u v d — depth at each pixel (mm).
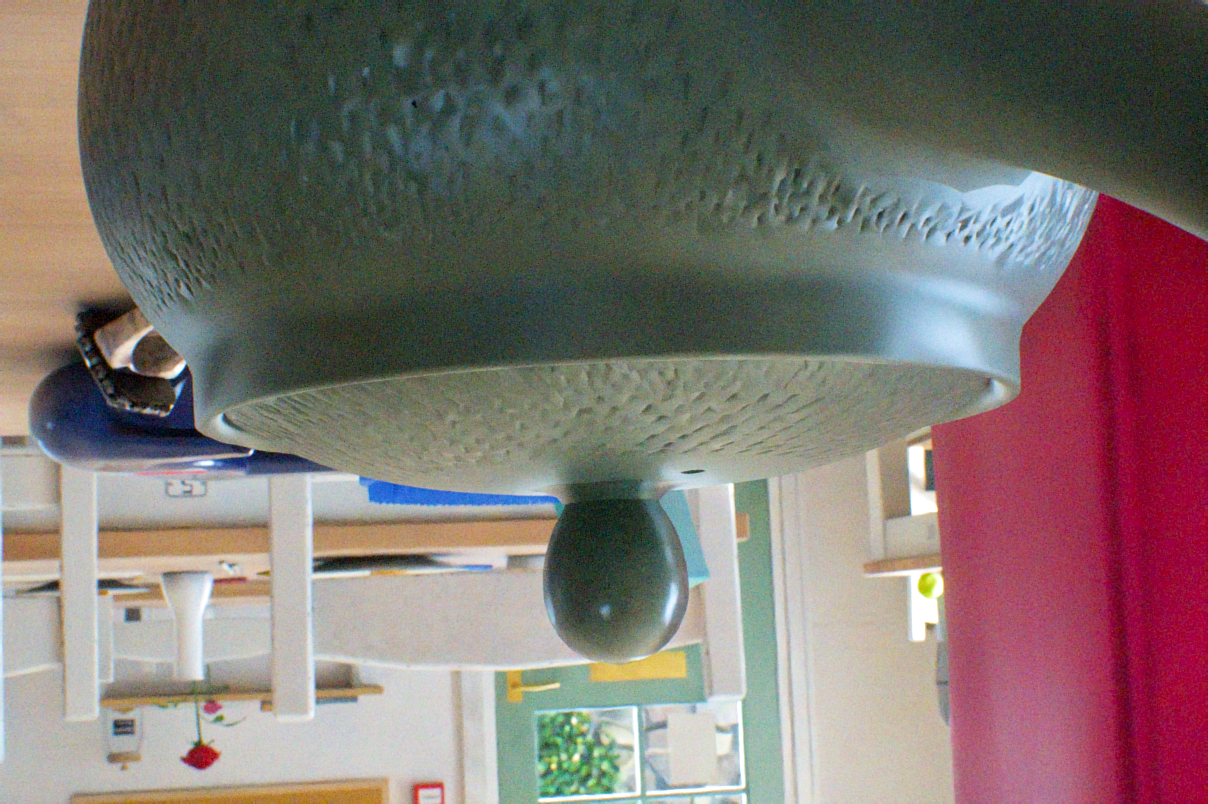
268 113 151
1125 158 129
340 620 1393
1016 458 458
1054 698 420
